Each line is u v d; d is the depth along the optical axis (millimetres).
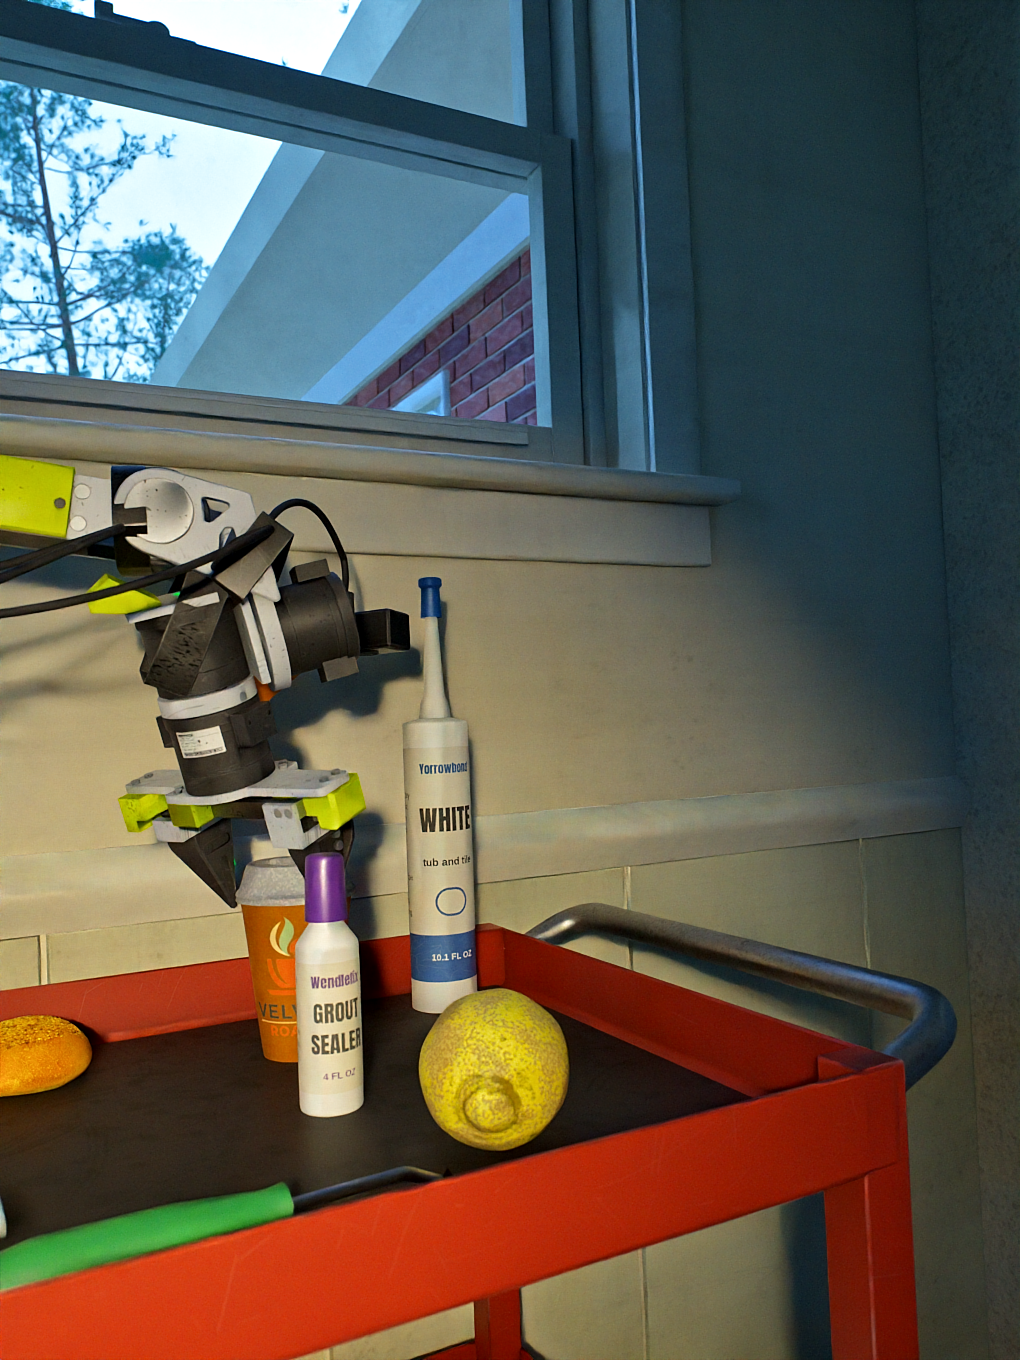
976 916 1225
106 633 820
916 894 1202
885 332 1230
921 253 1264
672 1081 616
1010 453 1176
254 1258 360
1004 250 1178
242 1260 358
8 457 578
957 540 1239
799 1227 1100
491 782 967
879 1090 495
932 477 1254
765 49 1166
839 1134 483
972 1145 1223
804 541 1156
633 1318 1003
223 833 700
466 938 791
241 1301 357
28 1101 625
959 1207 1208
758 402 1136
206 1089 634
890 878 1184
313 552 900
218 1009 783
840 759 1164
